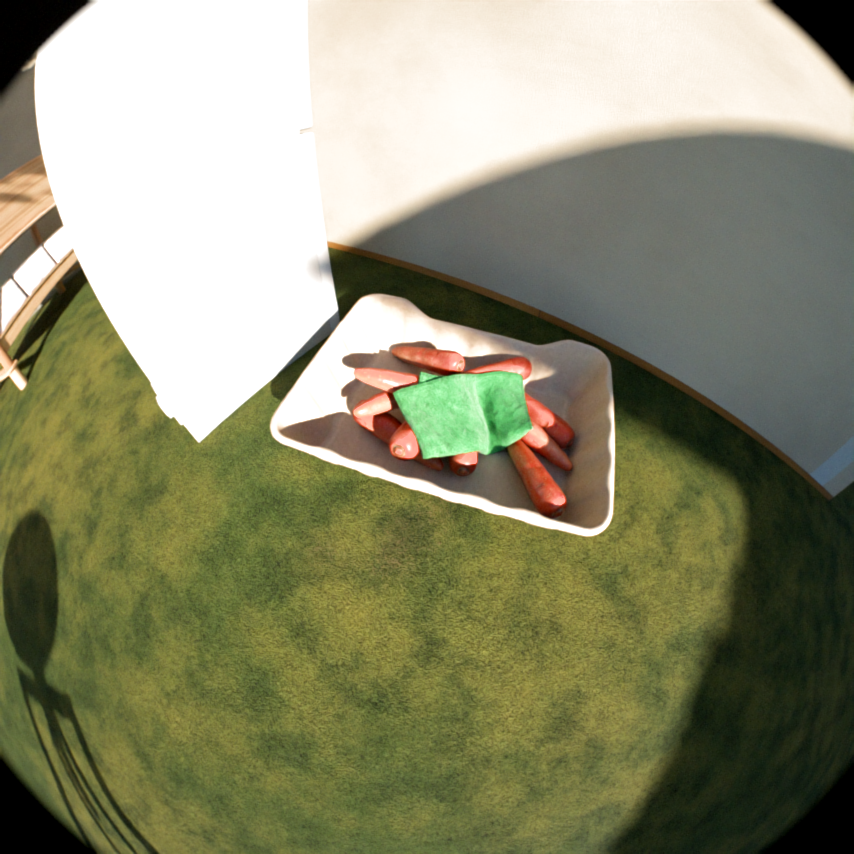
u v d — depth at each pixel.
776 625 0.299
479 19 0.260
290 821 0.179
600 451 0.408
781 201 0.228
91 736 0.153
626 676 0.307
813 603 0.297
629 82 0.254
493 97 0.384
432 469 0.475
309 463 0.475
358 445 0.492
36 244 0.622
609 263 0.516
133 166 0.184
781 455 0.495
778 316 0.354
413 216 0.662
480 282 0.708
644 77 0.232
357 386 0.554
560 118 0.364
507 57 0.310
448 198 0.589
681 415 0.555
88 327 0.699
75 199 0.146
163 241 0.276
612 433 0.408
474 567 0.400
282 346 0.547
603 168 0.395
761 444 0.522
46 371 0.590
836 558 0.336
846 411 0.312
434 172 0.556
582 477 0.428
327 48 0.380
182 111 0.183
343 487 0.456
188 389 0.421
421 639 0.347
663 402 0.572
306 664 0.319
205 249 0.332
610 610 0.363
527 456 0.443
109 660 0.255
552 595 0.379
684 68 0.178
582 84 0.297
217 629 0.327
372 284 0.740
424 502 0.449
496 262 0.649
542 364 0.541
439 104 0.433
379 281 0.748
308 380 0.453
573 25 0.211
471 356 0.572
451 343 0.569
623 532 0.425
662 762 0.216
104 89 0.082
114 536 0.372
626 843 0.130
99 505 0.396
